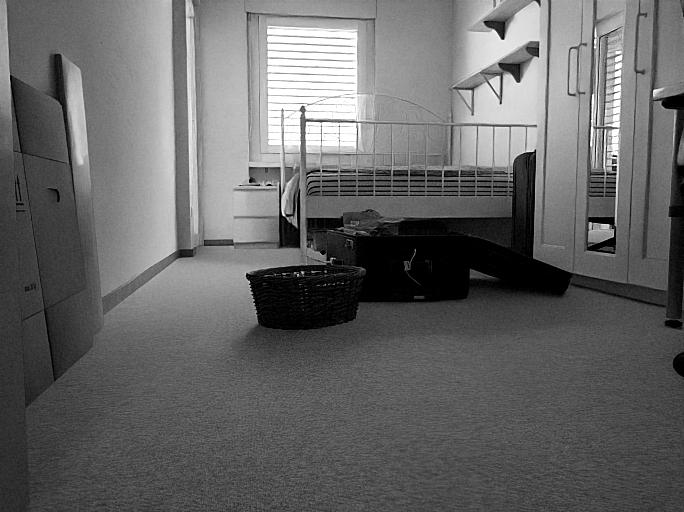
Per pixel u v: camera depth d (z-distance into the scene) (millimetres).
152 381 1261
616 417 1048
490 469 841
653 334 1724
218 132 5445
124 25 2478
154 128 3248
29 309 1157
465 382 1255
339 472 831
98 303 1770
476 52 5126
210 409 1088
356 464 857
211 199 5487
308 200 3506
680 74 2021
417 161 5766
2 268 669
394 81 5662
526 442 937
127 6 2547
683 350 1534
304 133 3461
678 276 1788
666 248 2099
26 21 1369
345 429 991
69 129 1594
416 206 3613
